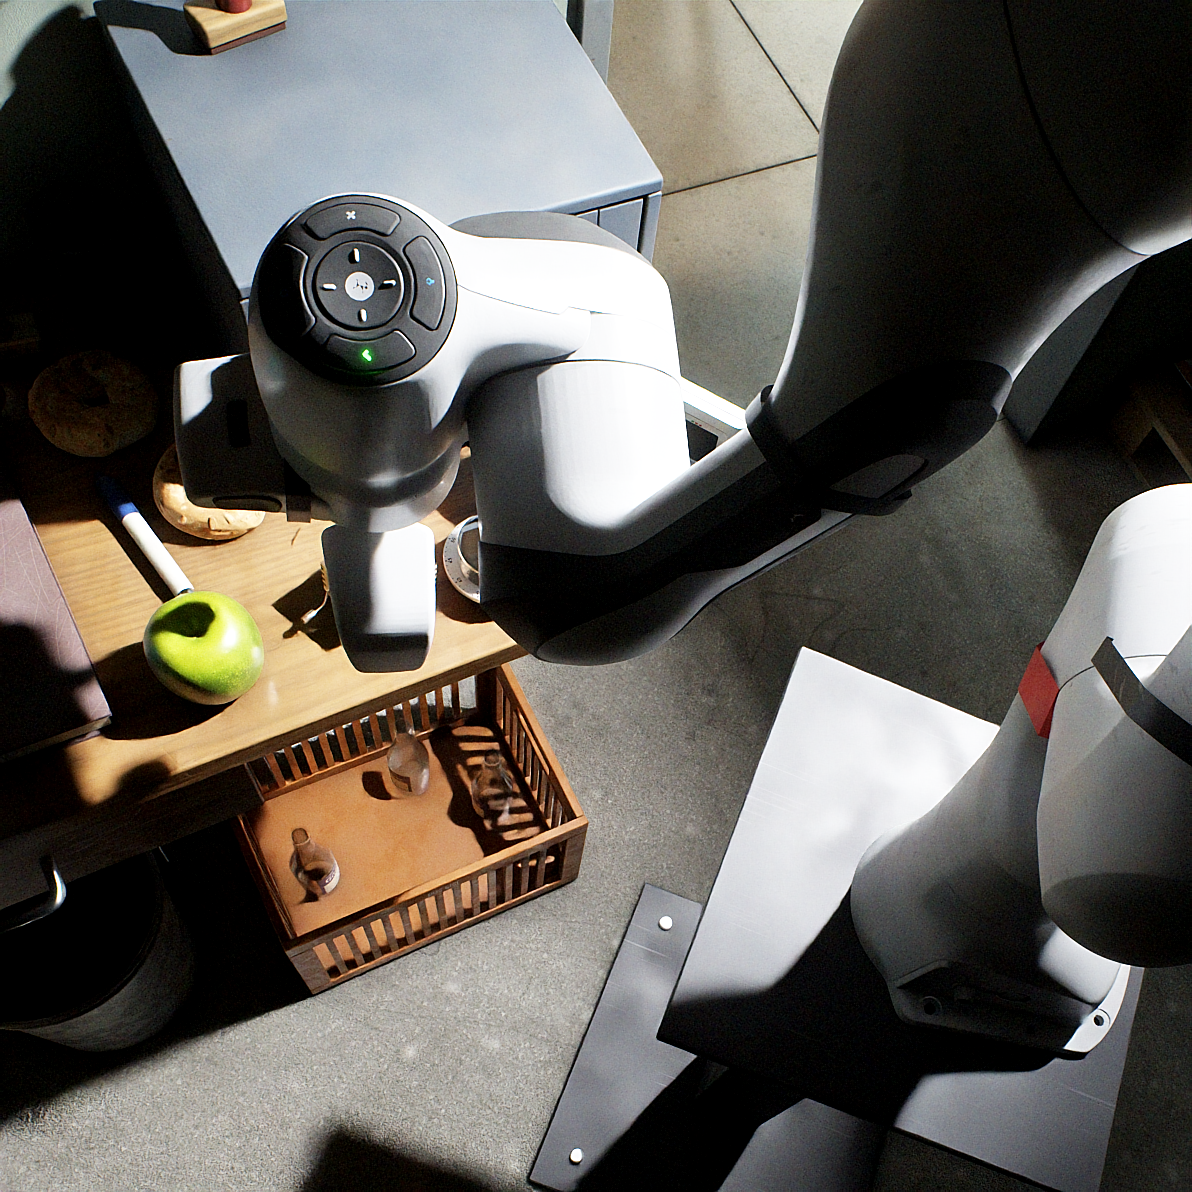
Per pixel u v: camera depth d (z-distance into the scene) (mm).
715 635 1938
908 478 421
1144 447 2206
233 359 552
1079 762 550
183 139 756
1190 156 306
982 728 967
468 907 1698
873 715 953
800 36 2456
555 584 480
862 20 344
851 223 356
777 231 2262
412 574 628
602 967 1717
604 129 825
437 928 1656
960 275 348
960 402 377
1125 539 598
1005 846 687
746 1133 1663
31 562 838
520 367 482
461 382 467
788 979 865
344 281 428
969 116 320
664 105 2319
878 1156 1699
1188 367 2058
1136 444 2186
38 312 933
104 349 932
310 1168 1555
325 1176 1555
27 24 784
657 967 1719
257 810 1689
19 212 891
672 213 2228
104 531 881
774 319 2187
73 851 881
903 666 1985
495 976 1684
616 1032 1677
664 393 502
